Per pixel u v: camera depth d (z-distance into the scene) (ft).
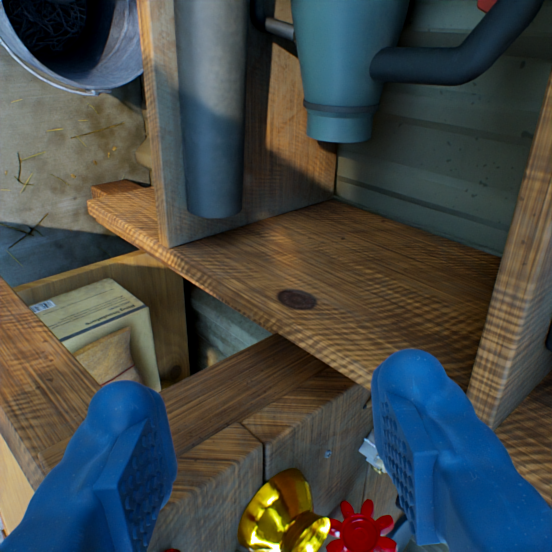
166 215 1.781
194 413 1.512
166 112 1.635
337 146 2.443
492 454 0.345
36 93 3.191
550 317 1.039
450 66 1.397
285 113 1.996
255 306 1.541
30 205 3.414
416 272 1.734
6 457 3.162
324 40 1.546
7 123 3.139
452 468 0.339
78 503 0.347
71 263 3.773
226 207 1.714
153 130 1.659
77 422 1.550
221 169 1.638
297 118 2.052
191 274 1.779
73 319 2.777
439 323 1.445
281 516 1.403
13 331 1.977
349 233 2.032
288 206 2.206
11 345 1.894
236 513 1.397
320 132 1.734
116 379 2.828
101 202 2.279
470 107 1.889
